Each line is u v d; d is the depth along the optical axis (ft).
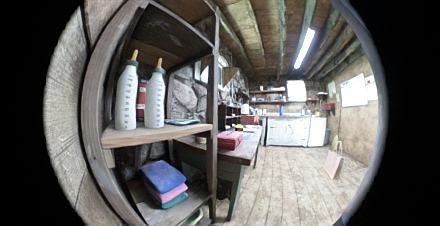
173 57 1.435
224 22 2.698
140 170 1.027
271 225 0.886
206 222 1.164
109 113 0.833
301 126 6.038
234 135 1.790
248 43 4.673
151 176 0.908
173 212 0.697
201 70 3.021
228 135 1.795
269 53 5.299
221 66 4.570
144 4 0.261
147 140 0.529
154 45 0.980
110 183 0.196
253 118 5.238
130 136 0.421
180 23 0.693
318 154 3.689
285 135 6.831
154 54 1.212
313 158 3.543
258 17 2.500
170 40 0.965
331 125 4.451
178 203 0.906
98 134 0.220
